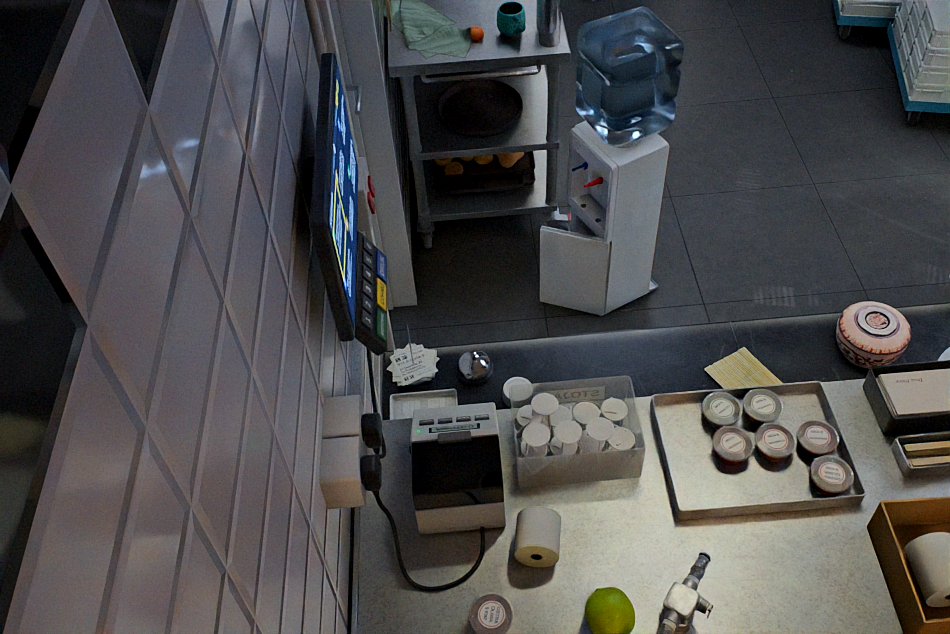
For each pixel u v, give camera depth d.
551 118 3.181
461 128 3.306
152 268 0.621
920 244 3.542
